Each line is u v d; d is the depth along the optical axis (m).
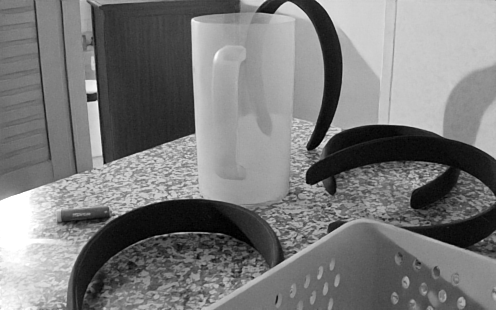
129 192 0.497
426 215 0.453
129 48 1.542
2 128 2.484
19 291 0.346
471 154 0.470
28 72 2.526
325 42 0.540
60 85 2.662
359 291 0.297
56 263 0.381
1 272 0.367
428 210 0.462
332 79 0.548
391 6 0.651
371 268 0.292
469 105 0.620
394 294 0.347
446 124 0.644
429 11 0.621
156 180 0.524
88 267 0.352
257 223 0.390
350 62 1.675
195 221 0.421
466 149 0.472
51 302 0.337
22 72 2.502
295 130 0.669
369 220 0.289
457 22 0.604
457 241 0.388
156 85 1.604
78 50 2.749
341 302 0.291
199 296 0.347
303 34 1.753
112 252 0.387
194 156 0.585
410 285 0.278
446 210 0.461
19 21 2.424
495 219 0.396
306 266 0.259
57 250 0.398
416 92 0.658
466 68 0.611
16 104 2.508
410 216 0.451
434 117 0.652
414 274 0.276
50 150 2.697
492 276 0.247
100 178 0.528
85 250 0.351
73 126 2.812
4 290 0.347
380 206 0.470
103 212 0.443
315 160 0.574
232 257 0.392
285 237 0.420
